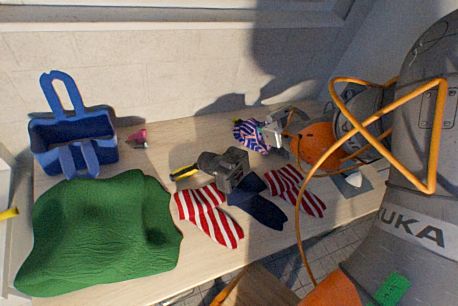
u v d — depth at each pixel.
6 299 0.604
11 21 0.538
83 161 0.746
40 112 0.729
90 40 0.626
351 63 1.025
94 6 0.638
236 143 0.947
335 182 0.918
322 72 1.094
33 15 0.566
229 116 1.030
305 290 1.536
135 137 0.839
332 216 0.830
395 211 0.281
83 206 0.593
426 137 0.254
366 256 0.292
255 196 0.811
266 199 0.815
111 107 0.813
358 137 0.439
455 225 0.234
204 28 0.712
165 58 0.748
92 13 0.618
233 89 0.966
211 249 0.691
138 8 0.677
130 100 0.818
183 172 0.784
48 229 0.589
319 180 0.913
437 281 0.234
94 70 0.691
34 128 0.718
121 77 0.740
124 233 0.591
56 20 0.571
